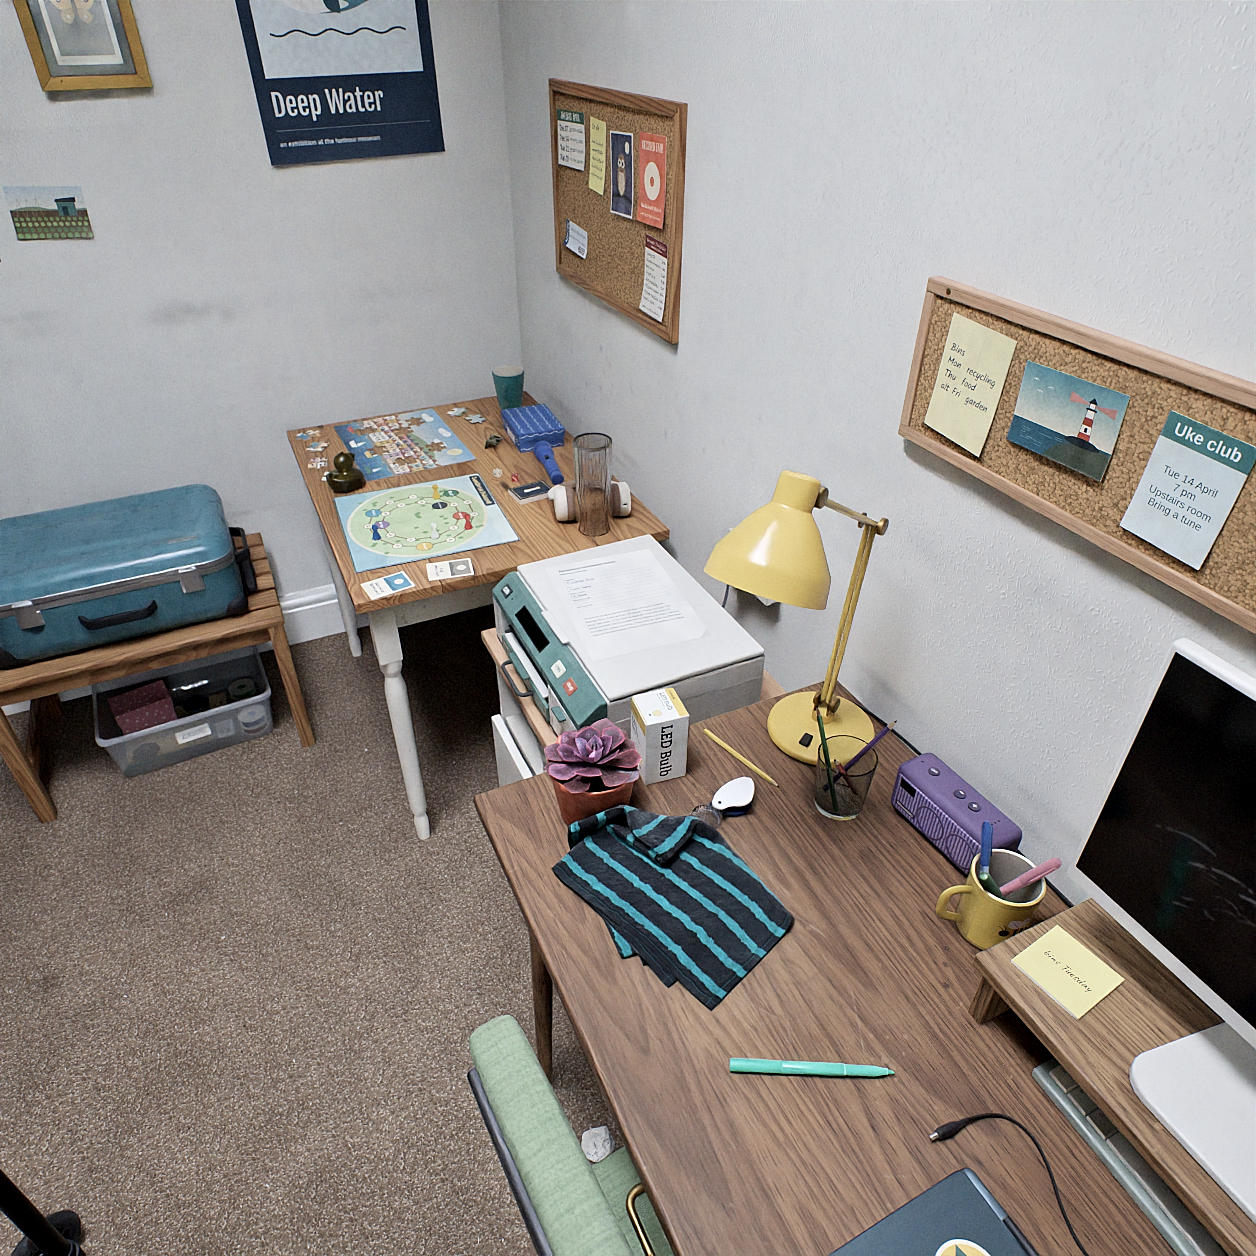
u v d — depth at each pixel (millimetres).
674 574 1622
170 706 2391
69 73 1817
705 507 1764
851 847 1150
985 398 1024
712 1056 925
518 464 2132
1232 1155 740
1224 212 757
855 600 1213
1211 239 772
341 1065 1665
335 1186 1496
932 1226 780
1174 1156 751
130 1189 1494
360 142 2113
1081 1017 853
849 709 1341
